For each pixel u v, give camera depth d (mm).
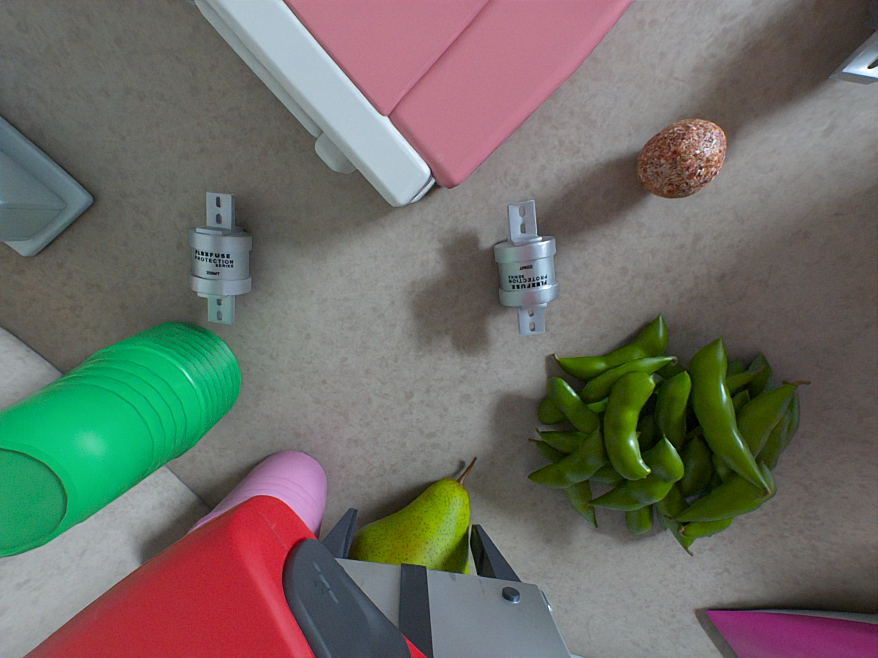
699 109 220
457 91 137
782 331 246
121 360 214
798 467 268
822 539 278
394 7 132
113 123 238
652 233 236
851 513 273
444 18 132
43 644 75
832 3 211
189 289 260
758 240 234
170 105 233
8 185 225
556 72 135
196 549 72
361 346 264
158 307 264
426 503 260
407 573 164
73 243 257
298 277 254
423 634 130
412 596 149
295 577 72
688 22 211
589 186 231
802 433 262
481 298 251
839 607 289
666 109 220
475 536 248
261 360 270
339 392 273
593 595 303
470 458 280
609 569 296
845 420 258
